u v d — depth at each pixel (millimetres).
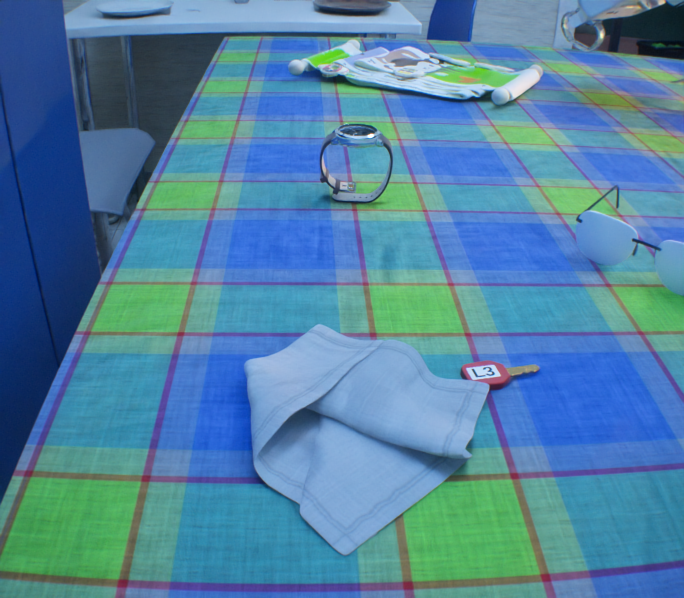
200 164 744
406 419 382
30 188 895
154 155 2372
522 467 373
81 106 1628
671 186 737
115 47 2156
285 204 659
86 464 367
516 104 982
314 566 316
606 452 383
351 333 481
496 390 431
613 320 501
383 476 364
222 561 317
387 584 308
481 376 432
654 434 395
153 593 299
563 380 440
